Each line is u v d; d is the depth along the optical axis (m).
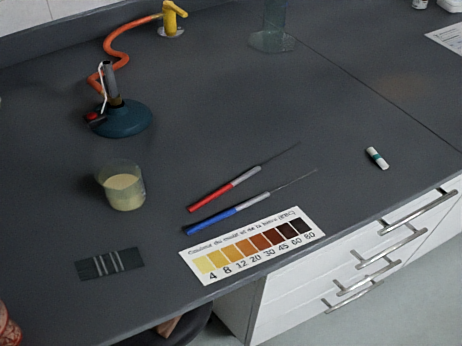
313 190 0.690
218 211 0.664
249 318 1.048
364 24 0.977
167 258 0.614
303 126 0.773
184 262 0.611
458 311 1.449
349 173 0.711
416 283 1.521
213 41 0.921
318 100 0.814
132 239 0.631
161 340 0.859
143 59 0.881
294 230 0.645
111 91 0.712
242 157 0.728
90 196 0.676
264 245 0.629
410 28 0.976
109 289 0.582
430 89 0.843
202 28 0.951
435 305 1.466
